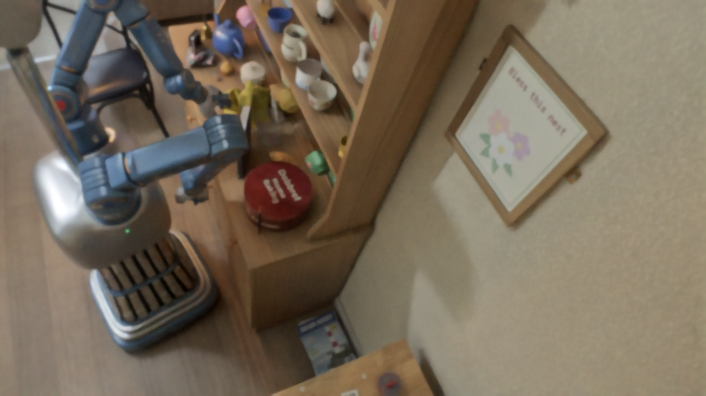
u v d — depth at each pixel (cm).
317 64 126.5
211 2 301.9
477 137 86.1
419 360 141.8
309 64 125.9
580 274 71.2
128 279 148.6
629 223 60.2
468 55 83.2
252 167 149.8
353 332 201.4
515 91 73.7
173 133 260.0
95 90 210.1
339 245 147.4
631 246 60.7
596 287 68.6
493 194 85.0
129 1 99.3
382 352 129.6
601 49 57.2
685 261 53.0
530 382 90.5
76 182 114.8
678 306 55.2
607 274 65.9
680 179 51.4
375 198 129.6
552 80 64.7
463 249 102.1
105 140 123.0
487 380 106.4
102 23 100.1
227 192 142.3
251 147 154.7
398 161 114.8
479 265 97.9
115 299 159.6
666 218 54.5
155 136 256.3
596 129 59.8
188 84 117.3
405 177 118.9
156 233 130.7
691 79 46.8
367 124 93.1
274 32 140.8
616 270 64.1
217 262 219.1
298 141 160.2
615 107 57.7
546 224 75.9
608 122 59.4
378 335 172.3
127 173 94.5
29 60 79.9
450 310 115.0
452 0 71.4
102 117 257.2
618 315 65.5
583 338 73.6
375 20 100.5
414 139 109.5
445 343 122.2
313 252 142.4
